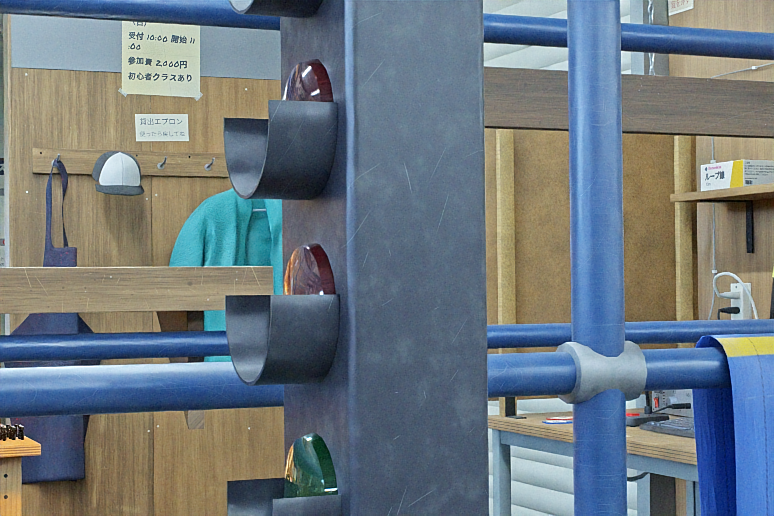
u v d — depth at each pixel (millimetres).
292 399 677
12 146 5360
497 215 3336
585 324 942
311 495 654
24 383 803
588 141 942
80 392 813
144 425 5523
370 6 617
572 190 952
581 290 944
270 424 5713
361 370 612
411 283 621
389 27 620
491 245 3333
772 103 1870
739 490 967
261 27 1587
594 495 938
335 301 621
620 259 946
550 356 933
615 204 943
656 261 3500
